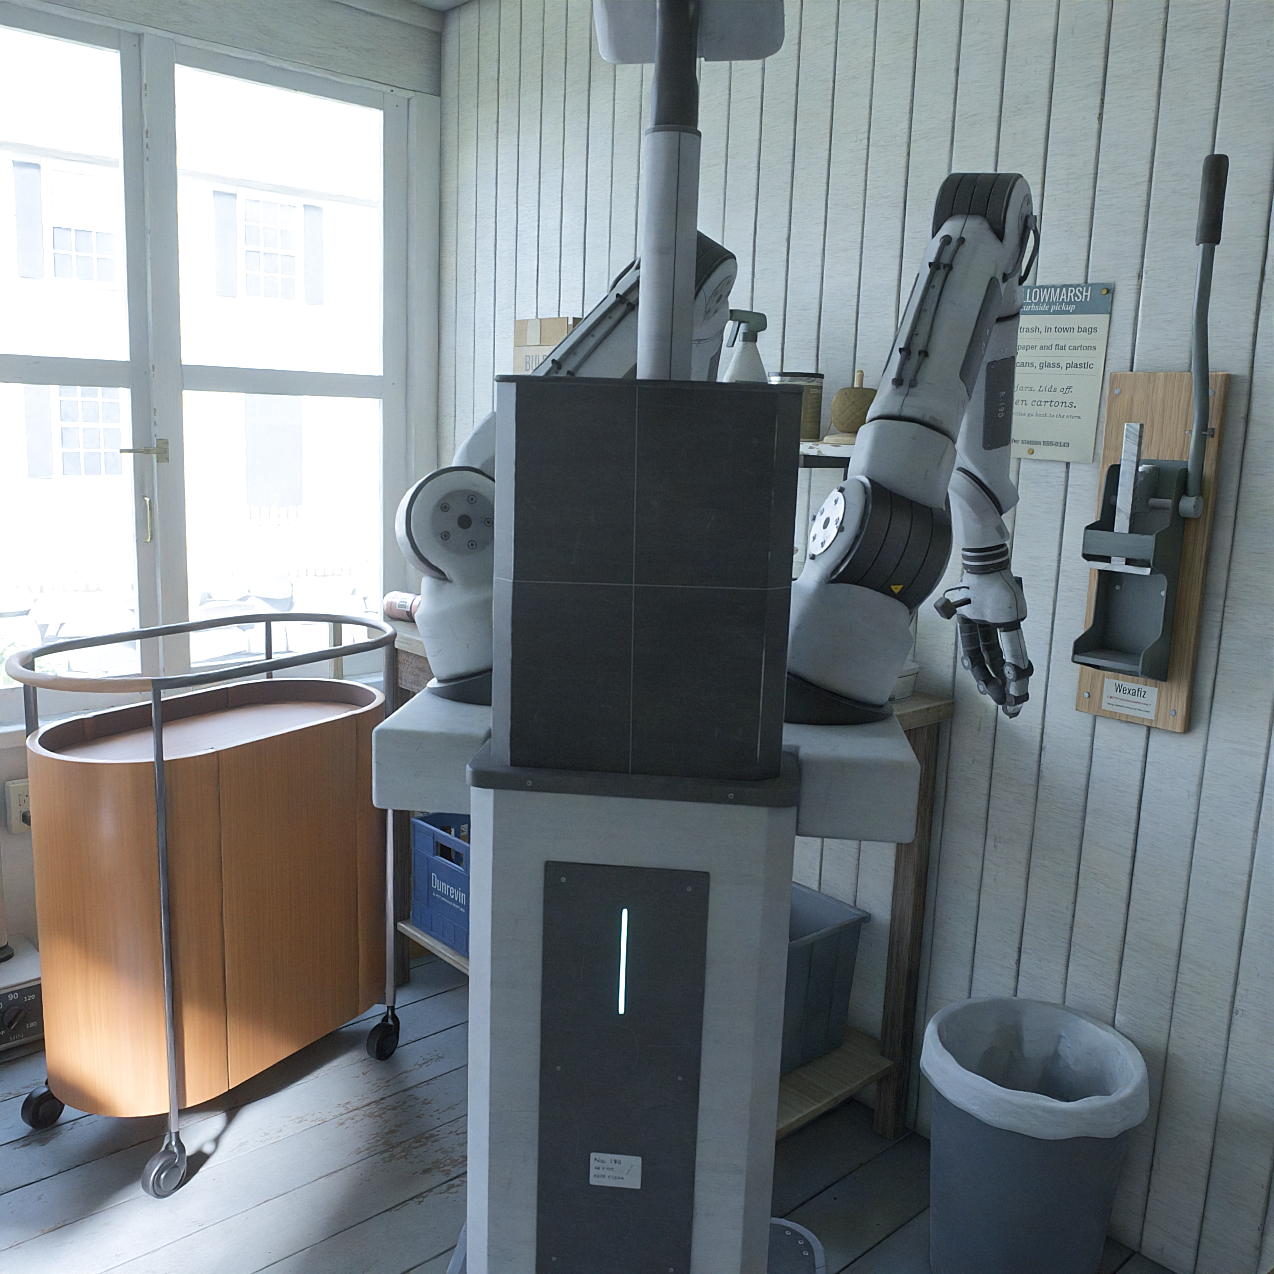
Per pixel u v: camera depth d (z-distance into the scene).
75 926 1.907
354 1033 2.517
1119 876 1.879
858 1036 2.270
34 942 2.719
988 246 1.243
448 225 3.099
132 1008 1.928
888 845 2.216
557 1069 1.027
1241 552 1.695
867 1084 2.131
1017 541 1.960
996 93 1.911
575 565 0.967
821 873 2.349
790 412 0.940
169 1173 1.949
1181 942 1.817
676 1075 1.018
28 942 2.547
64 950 1.924
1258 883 1.718
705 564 0.957
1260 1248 1.766
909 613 1.211
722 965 0.999
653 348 1.088
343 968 2.270
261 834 2.048
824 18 2.149
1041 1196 1.670
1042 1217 1.679
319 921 2.198
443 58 3.048
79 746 2.087
